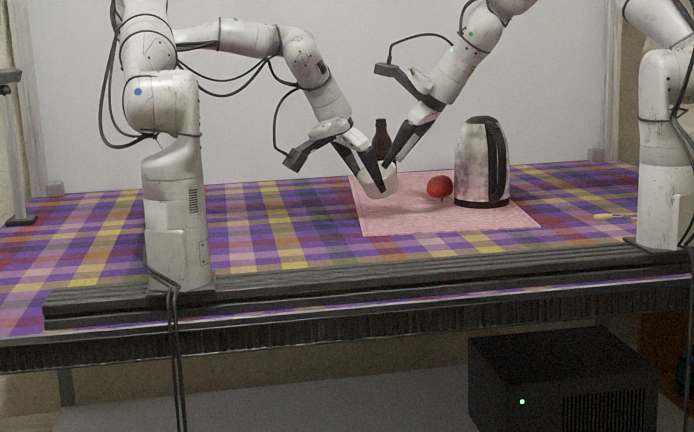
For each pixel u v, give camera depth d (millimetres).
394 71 1780
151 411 2332
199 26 1613
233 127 2338
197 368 2597
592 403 1955
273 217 1927
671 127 1344
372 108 2393
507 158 1926
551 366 2002
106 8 2214
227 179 2366
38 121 2216
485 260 1391
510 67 2436
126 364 2549
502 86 2444
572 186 2157
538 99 2472
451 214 1879
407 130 1729
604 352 2074
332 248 1644
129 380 2562
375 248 1633
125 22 1424
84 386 2538
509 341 2166
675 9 1411
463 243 1647
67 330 1243
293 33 1658
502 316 1320
